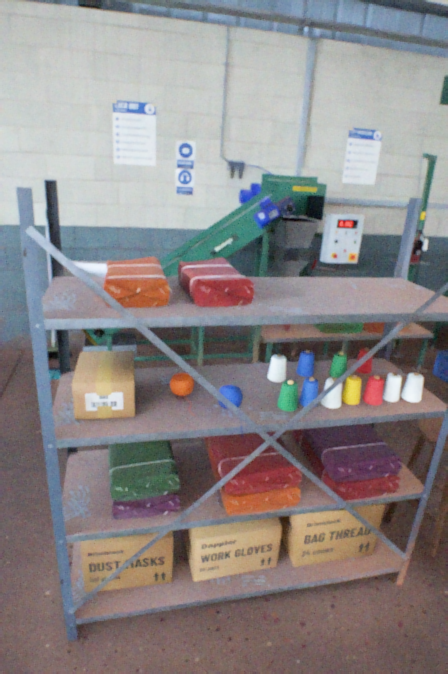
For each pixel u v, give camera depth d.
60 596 1.878
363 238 4.610
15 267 3.960
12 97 3.476
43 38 3.377
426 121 4.293
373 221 4.569
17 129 3.568
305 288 1.703
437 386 4.027
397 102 4.163
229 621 1.820
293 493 1.684
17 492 2.450
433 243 4.818
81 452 1.949
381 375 1.944
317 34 3.900
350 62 3.939
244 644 1.732
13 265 3.950
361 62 3.959
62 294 1.446
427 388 3.977
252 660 1.675
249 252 4.395
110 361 1.592
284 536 2.057
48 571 1.990
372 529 1.833
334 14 3.889
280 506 1.692
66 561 1.545
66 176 3.779
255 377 1.854
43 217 3.858
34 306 1.196
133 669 1.618
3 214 3.778
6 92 3.455
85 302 1.380
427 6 3.916
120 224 4.025
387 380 1.705
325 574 1.925
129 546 1.724
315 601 1.929
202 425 1.489
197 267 1.588
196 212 4.136
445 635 1.804
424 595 1.981
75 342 4.342
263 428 1.522
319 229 4.466
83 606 1.717
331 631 1.802
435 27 4.094
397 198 4.529
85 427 1.437
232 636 1.761
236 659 1.676
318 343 4.869
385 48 3.960
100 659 1.644
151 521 1.597
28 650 1.655
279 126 4.012
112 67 3.553
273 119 3.978
